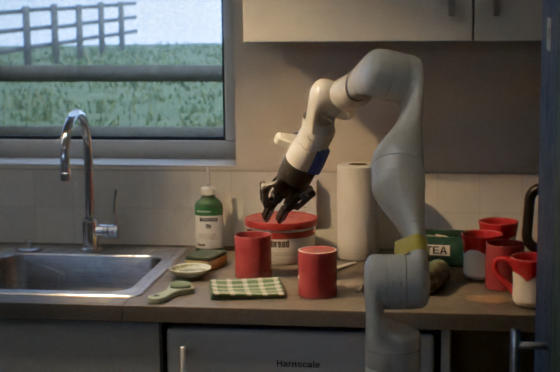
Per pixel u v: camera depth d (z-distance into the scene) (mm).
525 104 3083
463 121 3111
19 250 3181
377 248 3057
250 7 2838
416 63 2338
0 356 2737
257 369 2660
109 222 3273
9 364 2737
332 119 2713
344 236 3044
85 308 2657
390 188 2201
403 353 2127
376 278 2110
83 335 2703
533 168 3105
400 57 2334
